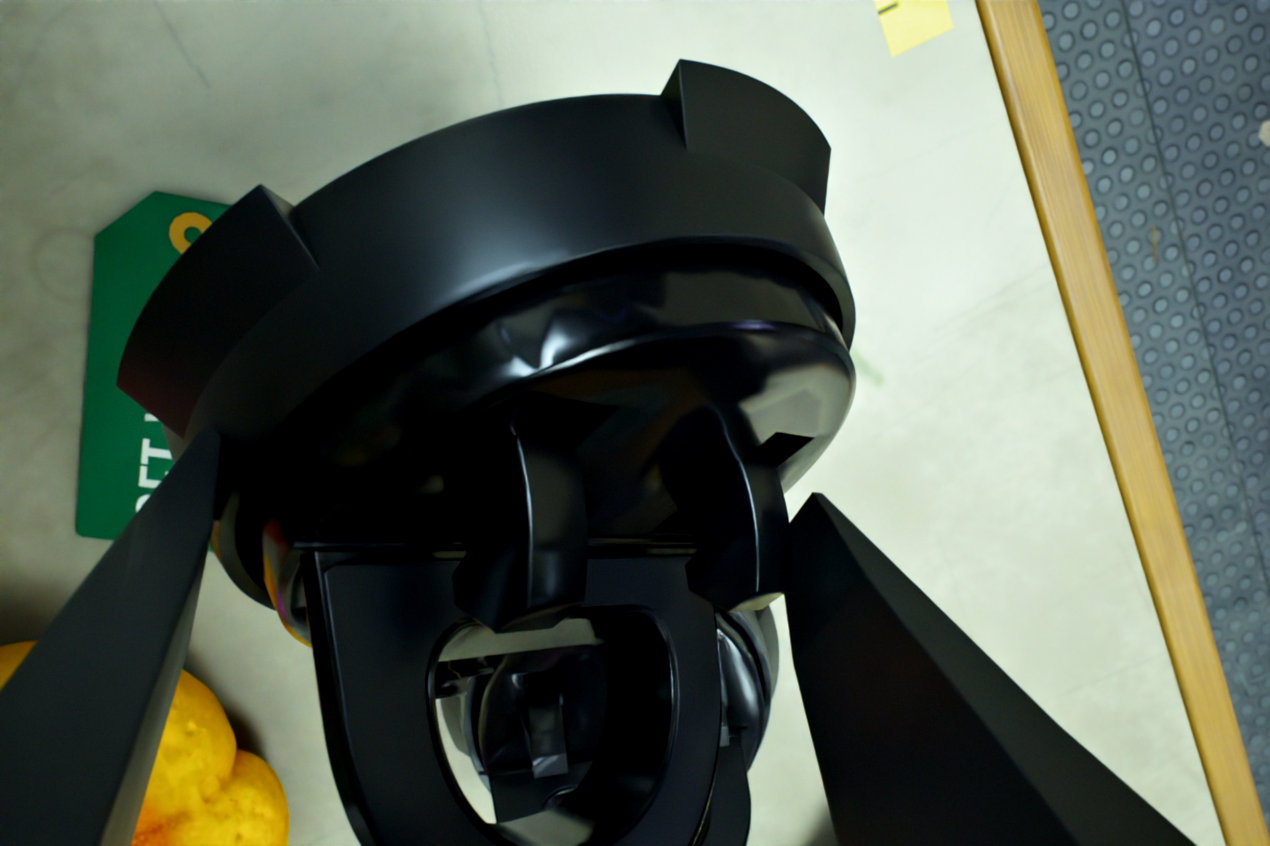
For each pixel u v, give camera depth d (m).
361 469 0.093
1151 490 0.290
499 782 0.254
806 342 0.107
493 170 0.094
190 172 0.230
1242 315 1.294
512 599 0.096
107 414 0.241
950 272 0.262
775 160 0.110
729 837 0.241
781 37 0.239
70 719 0.070
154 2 0.219
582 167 0.095
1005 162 0.255
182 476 0.094
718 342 0.099
